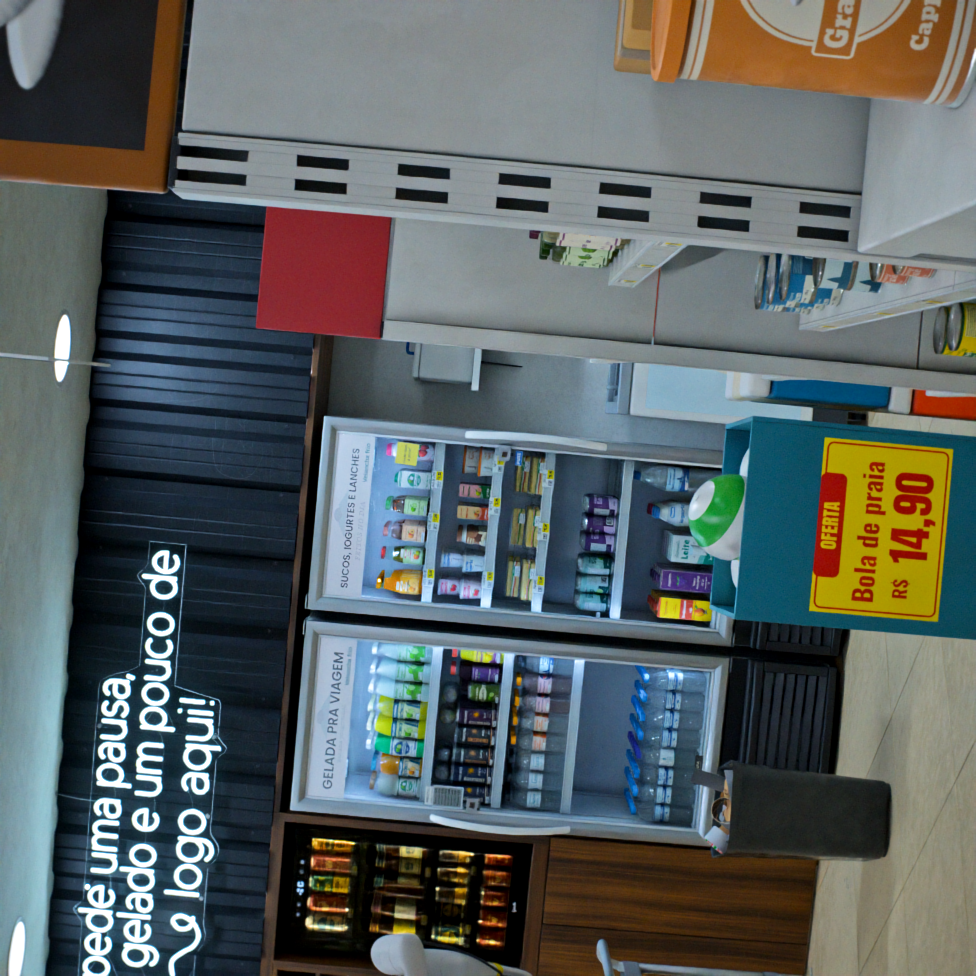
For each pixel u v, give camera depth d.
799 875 6.937
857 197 0.962
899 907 5.657
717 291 3.047
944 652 5.433
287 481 6.864
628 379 6.790
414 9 0.959
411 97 0.961
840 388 4.453
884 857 5.922
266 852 6.921
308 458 6.873
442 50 0.960
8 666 5.978
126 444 6.856
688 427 7.508
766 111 0.962
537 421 7.503
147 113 0.964
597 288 3.045
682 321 3.048
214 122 0.961
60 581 6.653
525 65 0.961
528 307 3.046
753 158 0.963
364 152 0.960
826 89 0.761
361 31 0.960
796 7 0.723
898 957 5.602
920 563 4.444
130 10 0.962
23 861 6.423
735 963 6.948
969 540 4.447
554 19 0.960
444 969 4.550
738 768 5.894
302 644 7.280
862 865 6.221
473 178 0.961
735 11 0.725
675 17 0.726
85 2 0.961
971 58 0.732
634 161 0.963
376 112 0.961
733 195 0.992
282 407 6.853
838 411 6.811
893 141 0.891
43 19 0.962
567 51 0.961
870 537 4.444
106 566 6.870
